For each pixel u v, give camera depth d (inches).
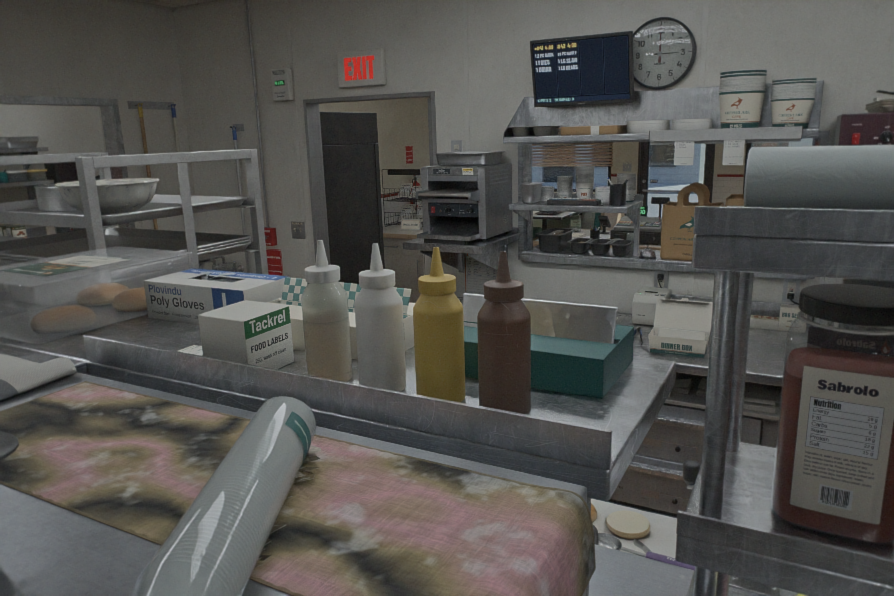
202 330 36.29
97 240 58.15
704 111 123.48
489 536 21.21
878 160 27.62
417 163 296.39
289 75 165.03
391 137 276.66
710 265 26.58
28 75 148.75
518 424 26.58
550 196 141.49
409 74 150.62
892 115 83.55
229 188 184.42
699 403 107.04
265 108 172.27
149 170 174.96
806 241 24.81
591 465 25.45
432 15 144.87
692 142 114.43
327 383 30.94
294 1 160.86
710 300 128.95
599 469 25.37
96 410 32.20
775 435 103.61
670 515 117.43
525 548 20.36
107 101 165.59
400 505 23.15
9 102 145.69
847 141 86.39
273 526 21.88
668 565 47.56
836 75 112.80
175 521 22.59
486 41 140.42
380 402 29.69
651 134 117.19
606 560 48.31
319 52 160.69
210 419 30.76
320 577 19.49
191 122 185.71
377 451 27.15
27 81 148.67
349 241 189.45
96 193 57.69
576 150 362.40
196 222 192.83
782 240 25.18
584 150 360.25
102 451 27.89
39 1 149.44
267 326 36.24
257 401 33.45
